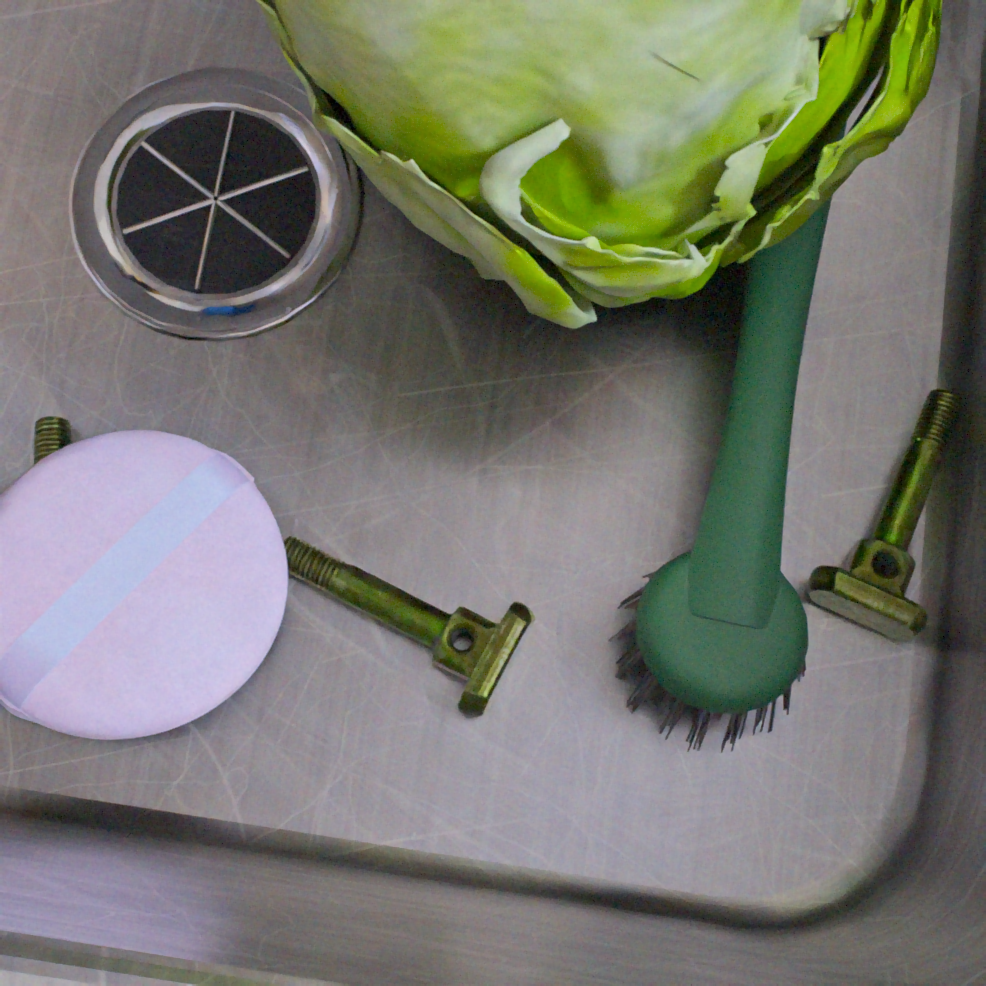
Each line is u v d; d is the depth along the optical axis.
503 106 0.282
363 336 0.414
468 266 0.419
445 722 0.390
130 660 0.366
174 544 0.378
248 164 0.424
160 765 0.386
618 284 0.315
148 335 0.412
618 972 0.266
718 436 0.409
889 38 0.344
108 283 0.414
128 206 0.420
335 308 0.415
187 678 0.367
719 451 0.374
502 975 0.243
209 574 0.376
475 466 0.406
